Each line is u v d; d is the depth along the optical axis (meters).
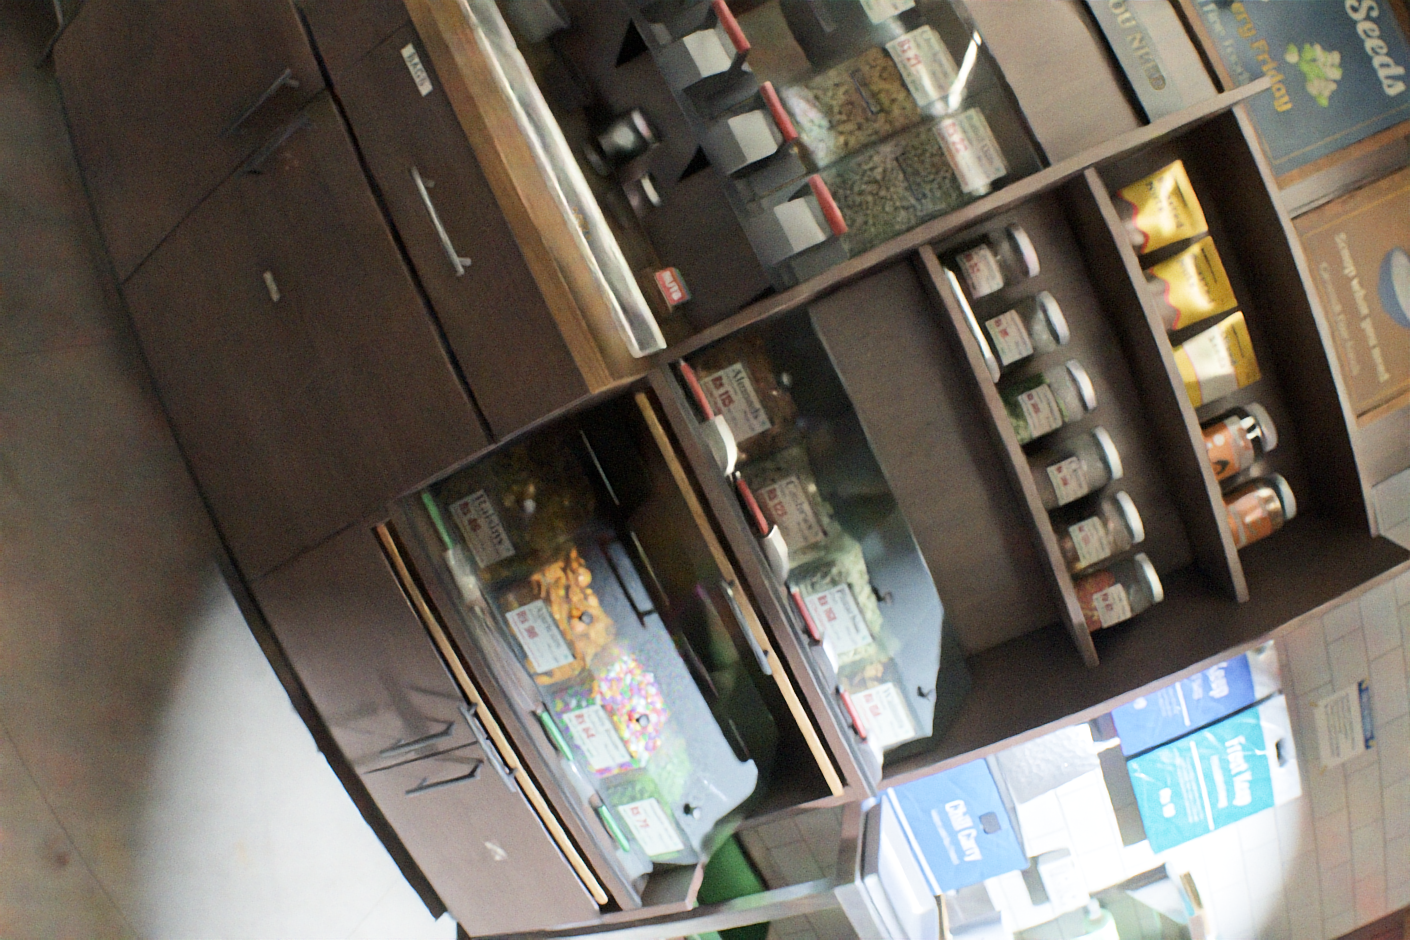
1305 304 1.016
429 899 1.365
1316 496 1.226
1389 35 1.009
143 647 1.057
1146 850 1.508
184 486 1.261
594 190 1.261
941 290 1.148
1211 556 1.208
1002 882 1.611
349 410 1.087
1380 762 1.322
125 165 1.105
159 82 1.052
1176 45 1.151
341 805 1.291
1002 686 1.319
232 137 1.038
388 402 1.067
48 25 1.191
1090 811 1.521
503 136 0.969
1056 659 1.306
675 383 1.111
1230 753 1.353
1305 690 1.343
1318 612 0.988
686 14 1.066
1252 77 1.117
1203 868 1.484
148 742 0.993
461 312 1.008
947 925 1.478
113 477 1.119
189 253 1.105
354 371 1.070
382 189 0.997
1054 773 1.454
